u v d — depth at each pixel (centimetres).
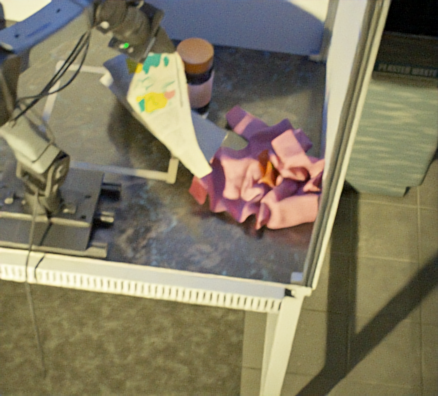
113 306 258.7
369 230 279.9
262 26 204.0
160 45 173.4
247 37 206.9
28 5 206.8
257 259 175.5
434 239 279.3
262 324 258.6
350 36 159.3
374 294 266.5
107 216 177.0
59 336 252.4
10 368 246.0
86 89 199.0
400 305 264.8
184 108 175.5
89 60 204.2
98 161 187.5
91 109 195.7
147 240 176.7
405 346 257.0
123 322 256.1
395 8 271.1
